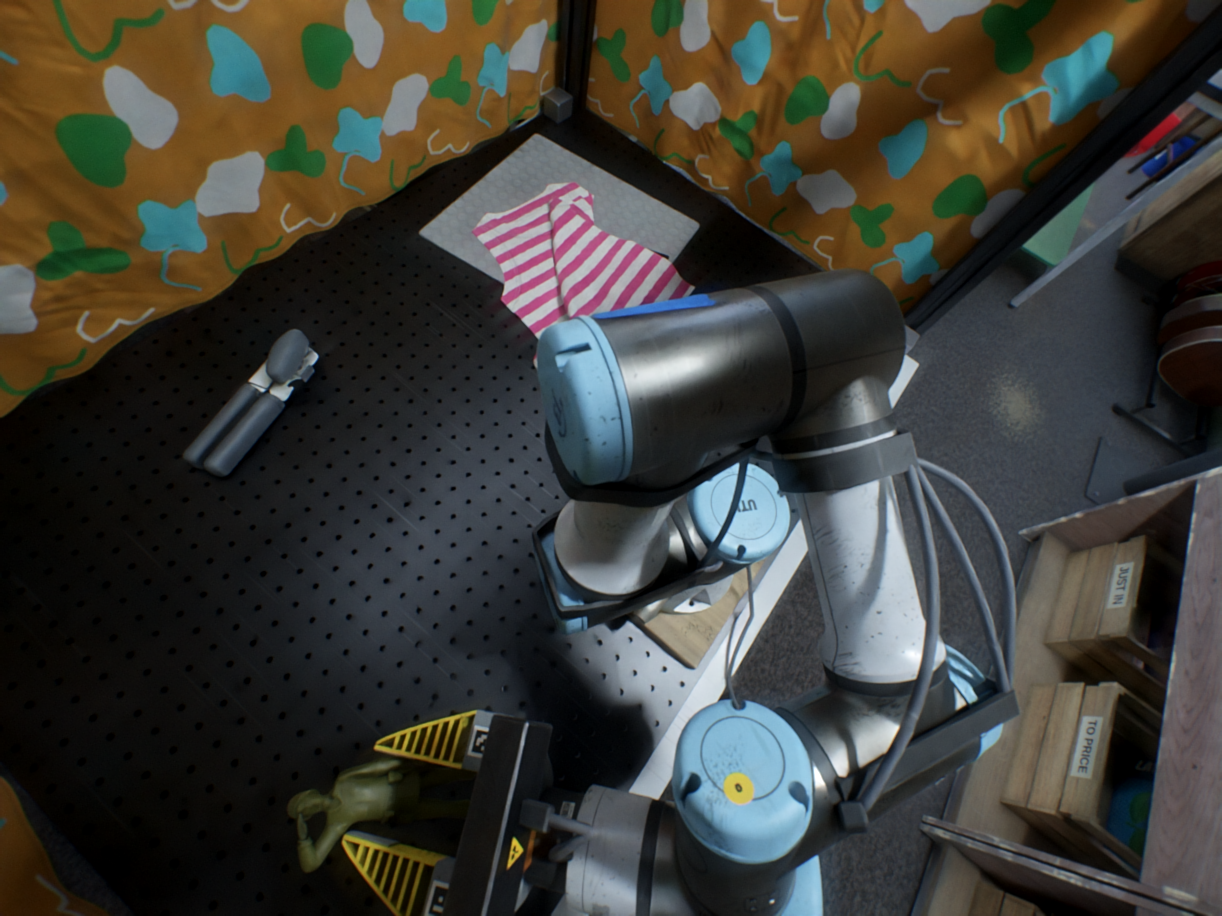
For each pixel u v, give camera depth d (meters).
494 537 0.607
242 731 0.488
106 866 0.433
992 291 2.363
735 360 0.213
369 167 0.738
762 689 1.441
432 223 0.786
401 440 0.636
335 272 0.725
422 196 0.810
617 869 0.283
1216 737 0.938
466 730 0.363
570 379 0.196
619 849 0.288
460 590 0.575
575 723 0.541
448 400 0.671
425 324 0.713
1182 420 2.227
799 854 0.228
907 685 0.251
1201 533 1.225
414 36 0.680
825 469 0.246
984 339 2.216
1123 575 1.472
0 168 0.456
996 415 2.041
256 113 0.588
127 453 0.573
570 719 0.541
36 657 0.483
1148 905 0.866
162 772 0.465
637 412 0.200
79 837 0.438
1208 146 1.648
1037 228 0.640
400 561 0.577
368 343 0.684
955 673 0.273
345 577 0.560
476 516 0.613
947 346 2.156
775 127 0.797
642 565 0.365
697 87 0.832
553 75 0.929
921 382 2.043
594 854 0.289
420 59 0.706
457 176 0.842
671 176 0.939
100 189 0.512
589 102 0.969
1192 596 1.145
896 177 0.740
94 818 0.444
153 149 0.530
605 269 0.796
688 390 0.206
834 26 0.666
